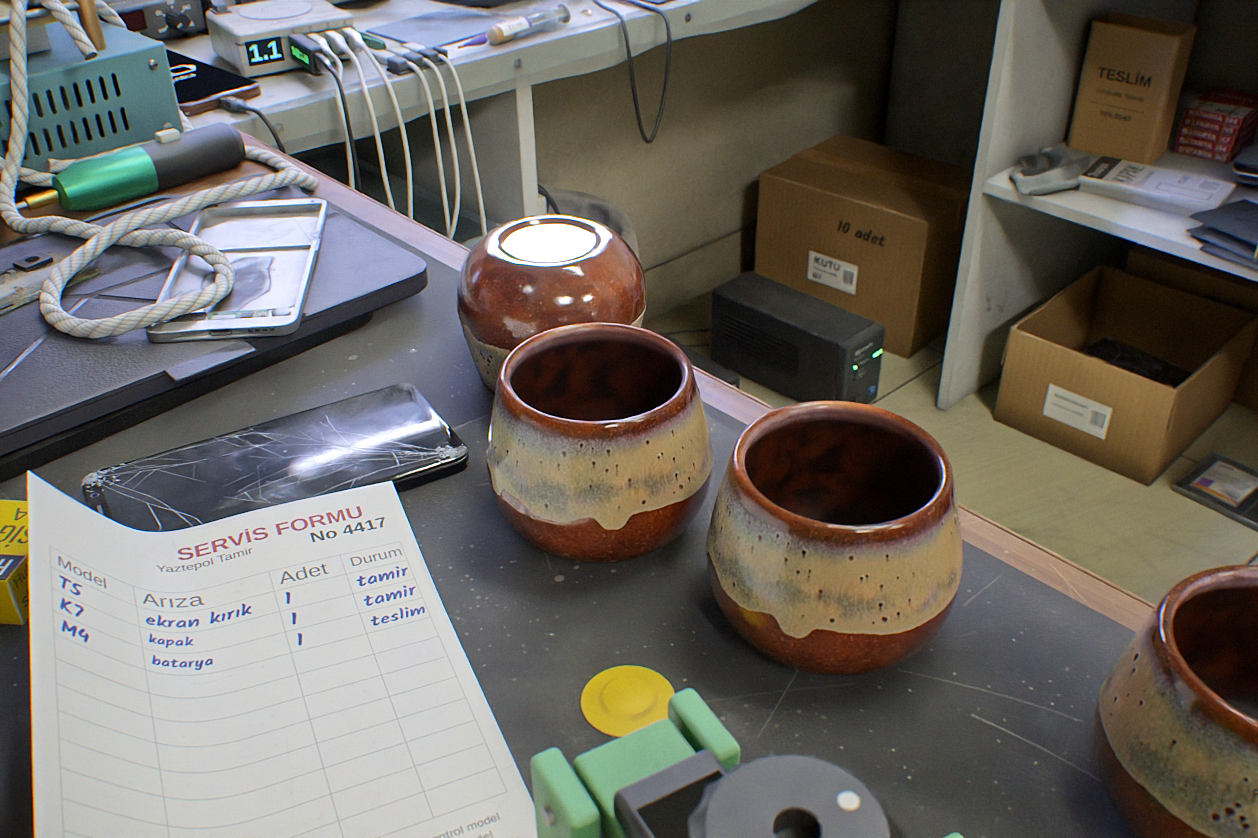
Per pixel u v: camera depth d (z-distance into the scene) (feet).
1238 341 5.798
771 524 1.209
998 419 6.139
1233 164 5.357
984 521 1.564
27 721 1.272
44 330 1.845
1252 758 0.964
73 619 1.232
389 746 1.236
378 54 3.261
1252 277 4.759
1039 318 6.057
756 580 1.239
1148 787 1.043
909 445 1.342
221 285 1.890
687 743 0.952
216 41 3.256
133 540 1.438
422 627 1.385
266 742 1.235
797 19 6.986
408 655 1.347
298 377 1.863
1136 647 1.092
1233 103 5.703
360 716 1.268
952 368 6.081
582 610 1.412
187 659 1.313
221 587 1.414
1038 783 1.195
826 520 1.469
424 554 1.500
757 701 1.289
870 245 6.517
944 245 6.480
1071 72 5.680
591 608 1.414
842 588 1.199
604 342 1.539
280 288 1.947
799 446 1.403
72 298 1.944
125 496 1.552
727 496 1.273
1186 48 5.414
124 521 1.508
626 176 6.508
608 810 0.897
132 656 1.266
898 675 1.320
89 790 1.071
